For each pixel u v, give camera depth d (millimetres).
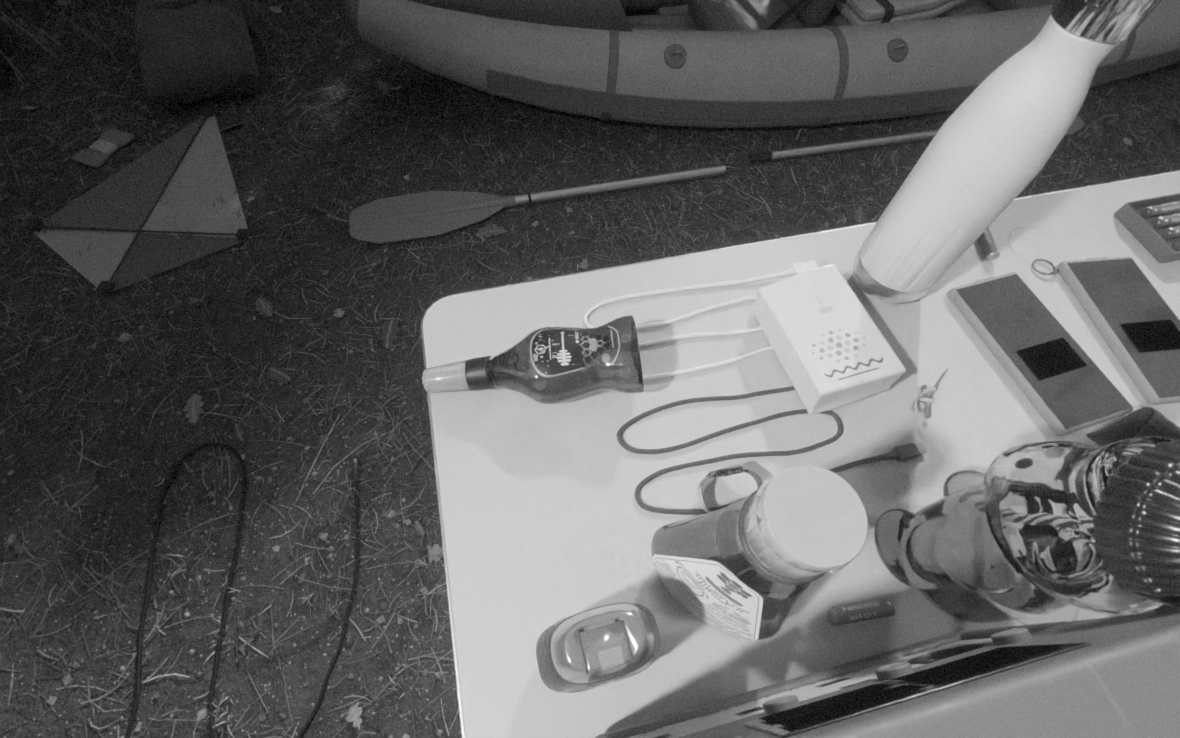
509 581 371
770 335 462
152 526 1063
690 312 485
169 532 1058
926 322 486
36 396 1192
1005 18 1565
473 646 351
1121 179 1629
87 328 1279
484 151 1615
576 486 404
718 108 1510
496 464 411
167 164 1540
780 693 318
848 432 432
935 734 174
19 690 921
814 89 1504
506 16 1441
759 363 461
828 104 1537
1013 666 194
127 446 1142
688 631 359
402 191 1525
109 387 1207
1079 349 464
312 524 1073
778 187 1574
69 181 1505
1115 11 282
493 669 345
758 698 317
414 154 1601
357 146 1611
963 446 429
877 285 476
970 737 173
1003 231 544
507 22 1428
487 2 1460
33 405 1181
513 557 379
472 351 459
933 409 444
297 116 1669
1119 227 551
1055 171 1635
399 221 1441
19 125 1617
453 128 1662
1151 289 498
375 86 1749
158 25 1570
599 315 481
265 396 1205
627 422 427
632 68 1439
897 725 175
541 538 385
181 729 904
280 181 1532
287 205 1487
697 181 1577
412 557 1048
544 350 409
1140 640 191
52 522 1062
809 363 416
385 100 1718
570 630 256
